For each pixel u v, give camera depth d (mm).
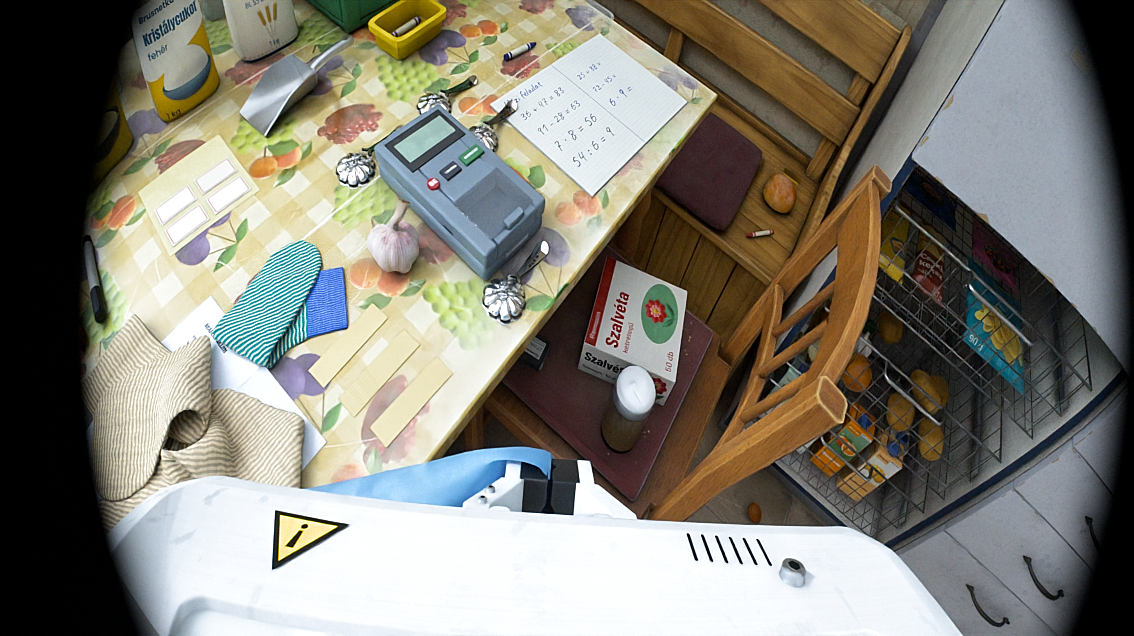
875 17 1053
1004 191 636
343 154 608
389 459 442
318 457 426
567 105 755
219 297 474
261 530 94
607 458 783
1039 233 629
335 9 710
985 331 851
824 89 1199
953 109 630
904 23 1057
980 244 1027
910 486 1190
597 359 815
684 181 1148
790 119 1347
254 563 86
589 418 809
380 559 95
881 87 1068
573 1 929
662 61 892
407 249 521
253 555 87
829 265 950
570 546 109
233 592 78
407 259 522
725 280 1215
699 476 596
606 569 104
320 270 519
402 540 101
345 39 684
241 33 619
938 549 1037
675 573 107
